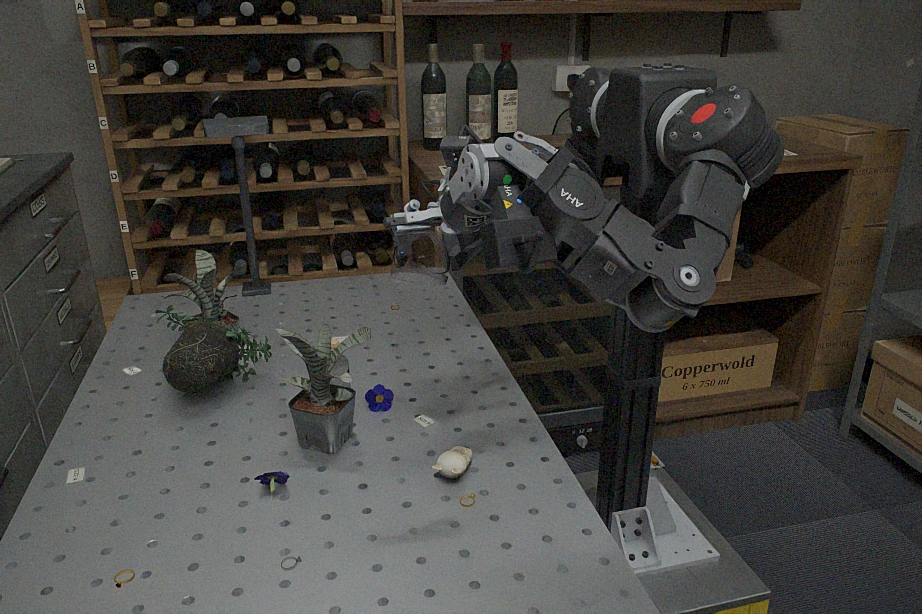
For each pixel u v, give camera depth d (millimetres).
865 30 2521
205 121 1418
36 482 961
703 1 2165
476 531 867
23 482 1243
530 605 762
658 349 1080
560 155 712
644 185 918
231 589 785
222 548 844
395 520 886
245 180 1481
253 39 2101
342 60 2180
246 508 909
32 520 891
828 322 2521
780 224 2409
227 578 800
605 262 706
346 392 1004
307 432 1007
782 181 2378
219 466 991
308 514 898
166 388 1190
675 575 1160
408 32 2194
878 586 1763
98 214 2185
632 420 1119
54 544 852
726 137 775
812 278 2285
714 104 809
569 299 2155
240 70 1967
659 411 2324
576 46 2332
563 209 693
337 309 1485
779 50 2504
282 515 896
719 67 2476
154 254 2221
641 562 1165
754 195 2529
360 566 815
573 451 2293
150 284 2002
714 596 1119
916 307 2070
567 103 2397
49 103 2041
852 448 2297
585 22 2295
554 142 2285
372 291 1575
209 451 1024
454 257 952
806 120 2462
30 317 1352
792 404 2432
